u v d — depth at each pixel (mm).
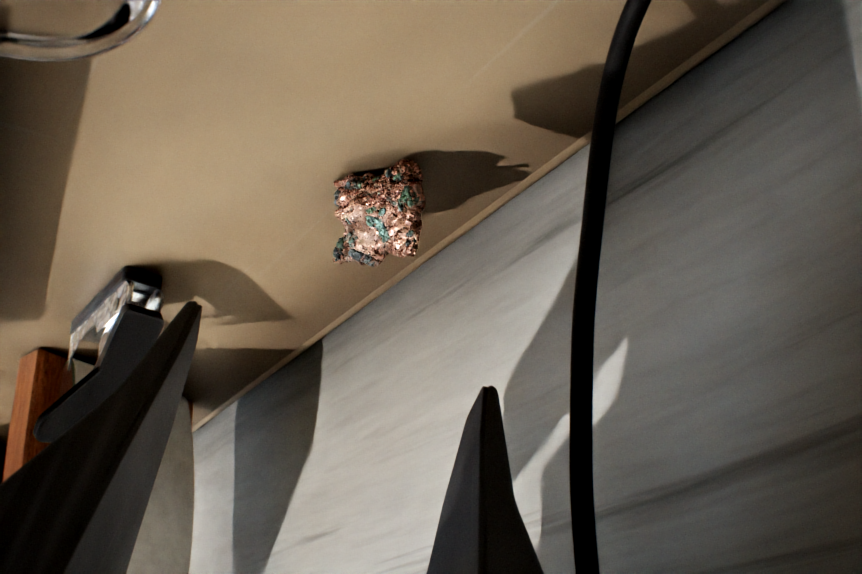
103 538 137
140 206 232
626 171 209
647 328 191
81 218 235
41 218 234
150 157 212
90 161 211
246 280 273
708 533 163
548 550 199
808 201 161
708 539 162
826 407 148
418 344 270
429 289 272
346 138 209
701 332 178
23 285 270
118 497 140
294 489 319
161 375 150
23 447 296
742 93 182
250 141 208
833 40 163
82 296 279
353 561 271
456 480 171
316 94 194
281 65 184
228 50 179
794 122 168
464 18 174
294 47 179
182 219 239
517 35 179
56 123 196
